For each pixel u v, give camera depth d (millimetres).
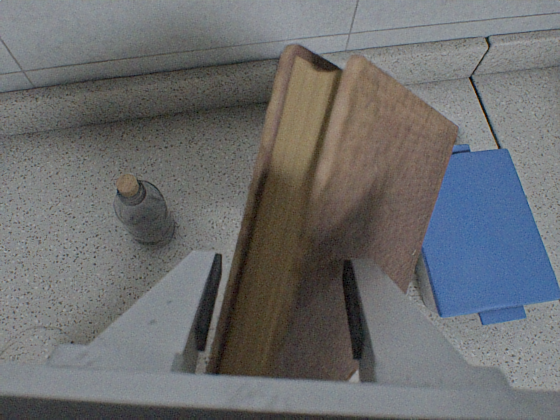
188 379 68
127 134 465
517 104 502
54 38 379
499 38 472
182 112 477
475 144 480
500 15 452
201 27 398
